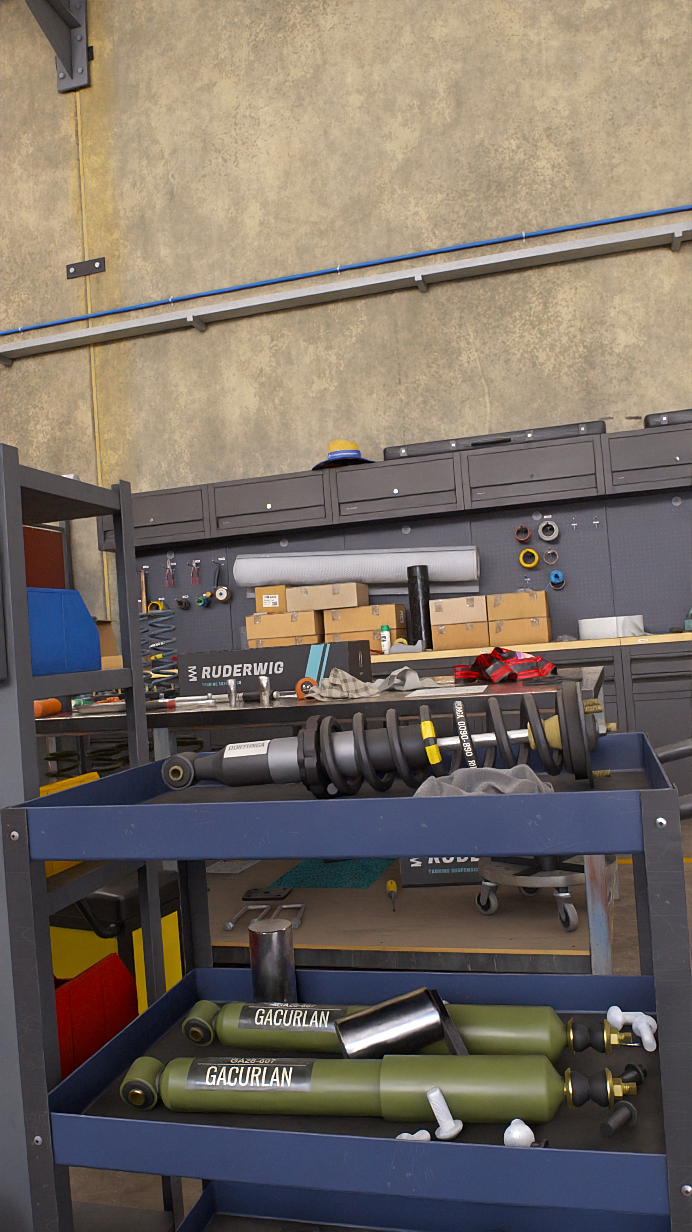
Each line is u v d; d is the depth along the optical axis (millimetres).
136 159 6233
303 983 1376
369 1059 1047
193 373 6099
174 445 6128
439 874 2931
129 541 1462
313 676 3345
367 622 5314
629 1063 1056
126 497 1464
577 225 5425
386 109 5775
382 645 5212
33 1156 985
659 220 5333
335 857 904
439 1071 1002
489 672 2788
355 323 5810
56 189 6395
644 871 1254
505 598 5058
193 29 6136
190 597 6050
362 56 5821
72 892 1228
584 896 2701
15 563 1162
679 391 5295
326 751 1194
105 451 6263
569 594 5416
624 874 3650
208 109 6098
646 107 5358
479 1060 1007
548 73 5511
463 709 1178
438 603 5165
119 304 6251
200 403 6082
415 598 5246
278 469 5933
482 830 866
